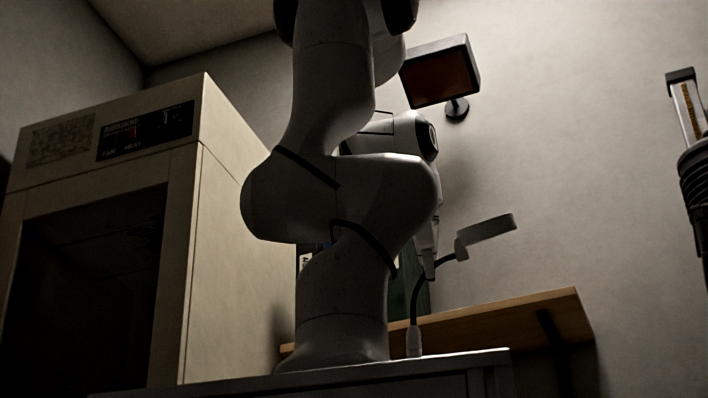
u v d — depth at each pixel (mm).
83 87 2699
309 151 1153
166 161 2004
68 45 2674
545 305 1878
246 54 2949
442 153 2453
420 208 1139
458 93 2340
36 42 2526
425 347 2025
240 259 2059
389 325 1959
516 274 2184
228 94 2881
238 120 2230
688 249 2060
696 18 2382
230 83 2905
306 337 1026
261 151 2324
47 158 2147
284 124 2724
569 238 2183
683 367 1928
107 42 2889
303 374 811
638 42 2410
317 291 1056
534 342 2024
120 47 2959
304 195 1133
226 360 1885
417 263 2171
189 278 1820
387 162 1149
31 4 2545
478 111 2483
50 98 2528
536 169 2319
